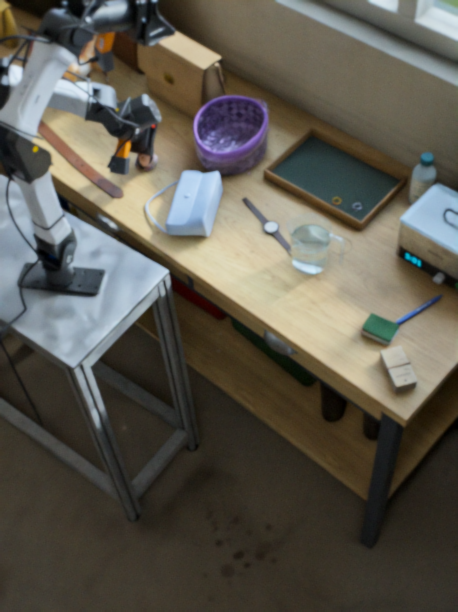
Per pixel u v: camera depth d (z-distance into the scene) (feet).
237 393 7.805
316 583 7.674
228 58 7.716
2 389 9.149
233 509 8.154
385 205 6.619
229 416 8.779
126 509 7.871
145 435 8.702
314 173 6.871
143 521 8.135
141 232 6.625
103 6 5.248
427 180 6.364
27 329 6.051
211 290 6.328
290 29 6.877
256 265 6.351
